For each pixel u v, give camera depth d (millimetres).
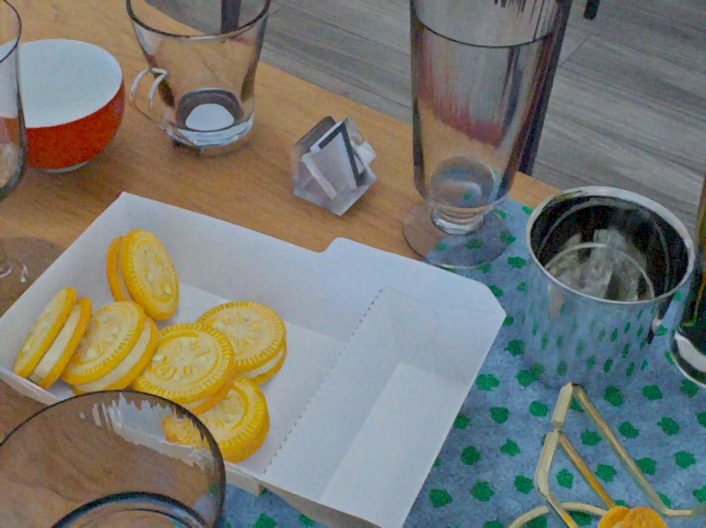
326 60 2037
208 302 552
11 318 498
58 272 523
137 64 713
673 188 1790
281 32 2104
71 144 587
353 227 602
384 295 509
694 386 520
